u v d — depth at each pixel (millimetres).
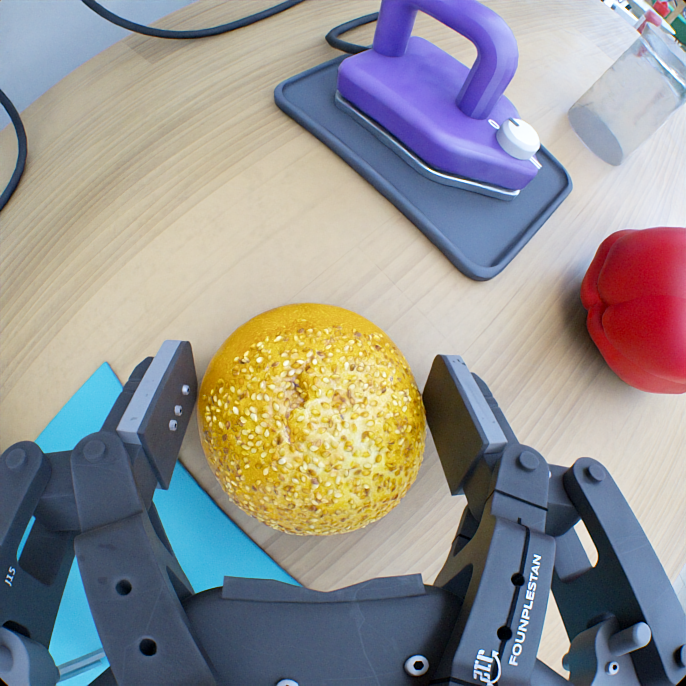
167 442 75
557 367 132
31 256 119
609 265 105
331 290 129
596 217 152
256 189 134
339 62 147
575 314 138
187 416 91
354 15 167
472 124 116
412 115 115
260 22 159
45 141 130
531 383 130
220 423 87
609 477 61
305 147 140
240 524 110
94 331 117
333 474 82
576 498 60
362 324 103
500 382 129
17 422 105
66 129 133
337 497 83
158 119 137
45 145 130
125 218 126
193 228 128
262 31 157
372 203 137
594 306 118
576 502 59
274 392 86
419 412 98
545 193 145
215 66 147
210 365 99
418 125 117
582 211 151
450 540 115
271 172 136
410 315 130
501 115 120
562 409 129
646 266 89
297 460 82
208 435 90
